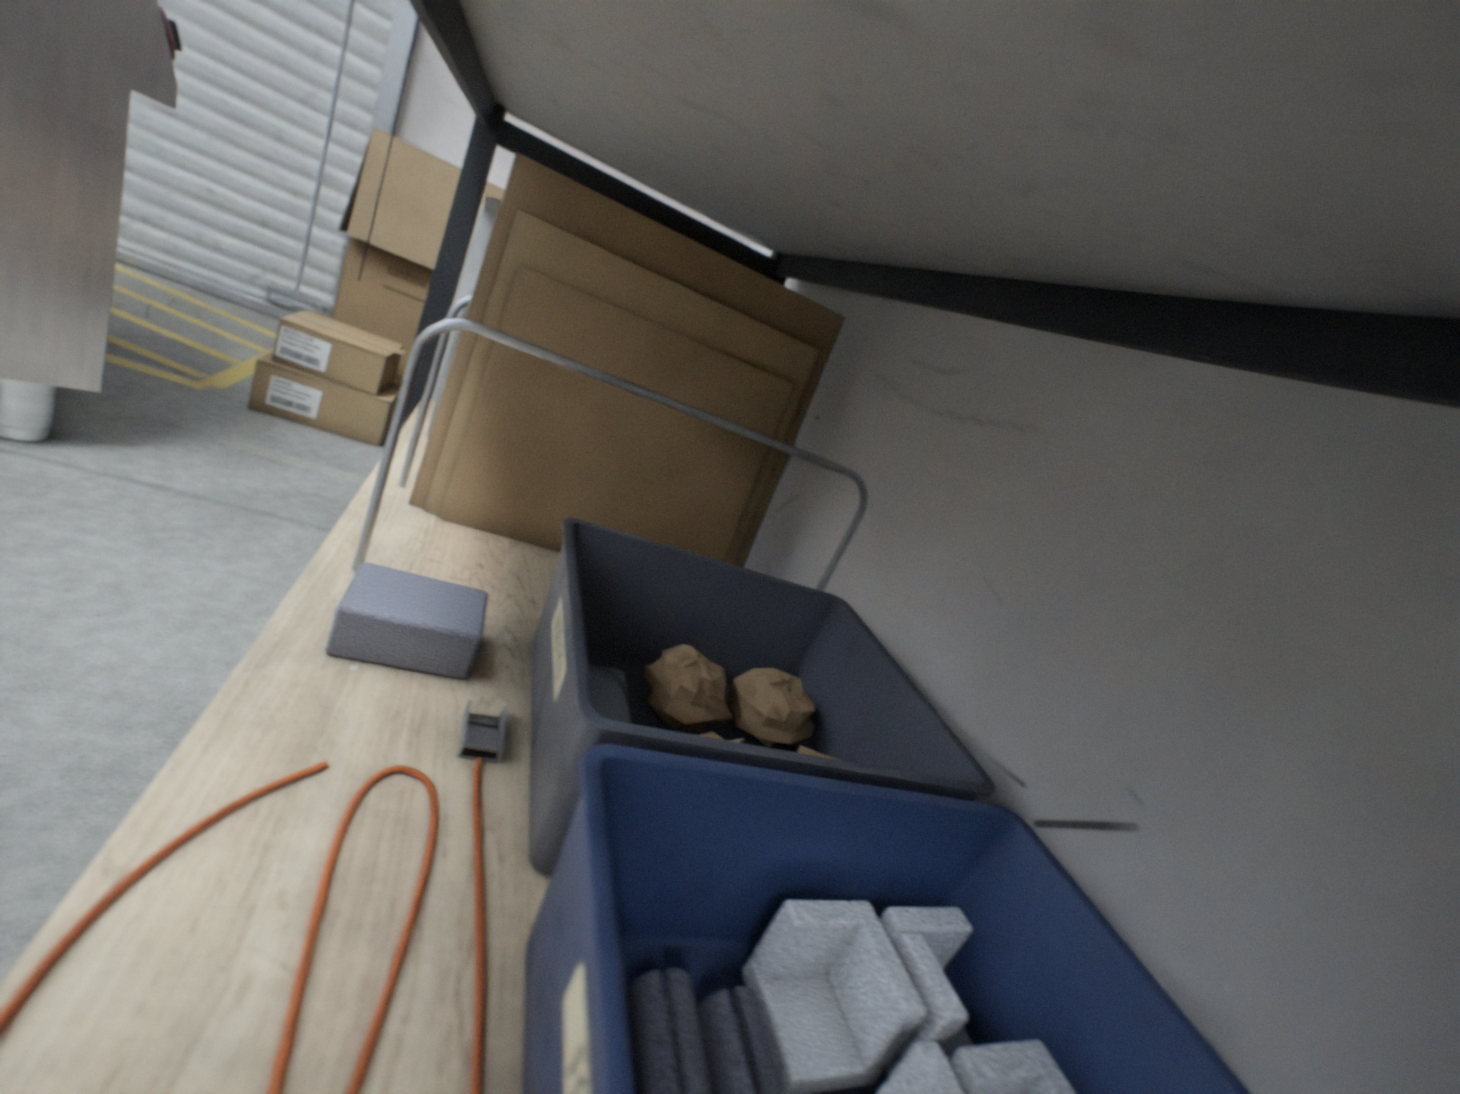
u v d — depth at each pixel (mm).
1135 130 361
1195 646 570
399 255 1723
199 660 846
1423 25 232
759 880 508
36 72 920
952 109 433
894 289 1037
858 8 367
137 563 958
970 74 380
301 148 2180
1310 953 456
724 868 492
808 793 485
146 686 782
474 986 422
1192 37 278
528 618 842
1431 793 428
